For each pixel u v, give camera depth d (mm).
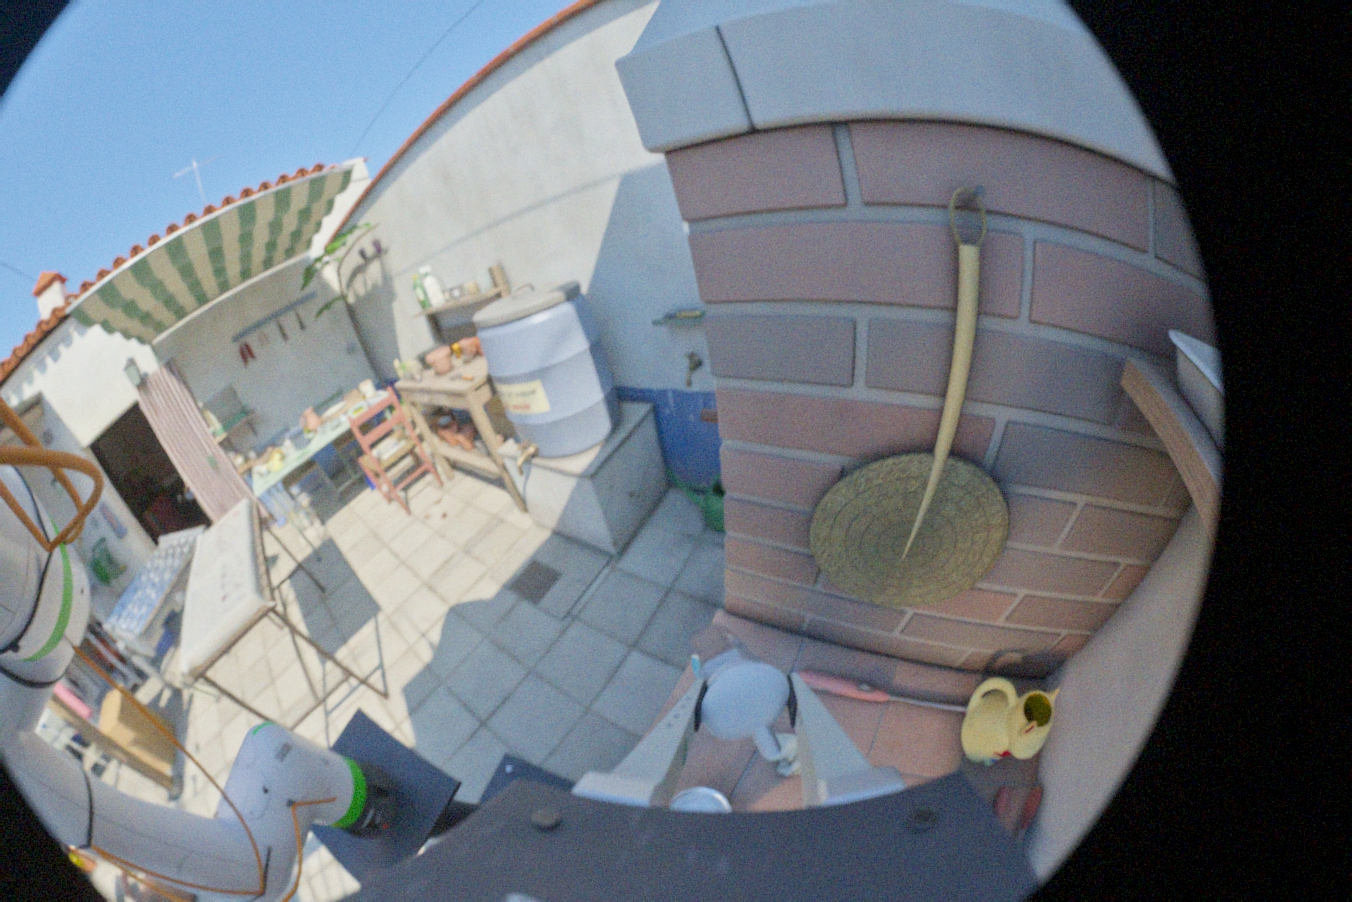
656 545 1671
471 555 1985
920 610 255
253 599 851
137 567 1797
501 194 1533
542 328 1282
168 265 1111
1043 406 108
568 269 1584
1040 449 117
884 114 102
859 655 329
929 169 106
